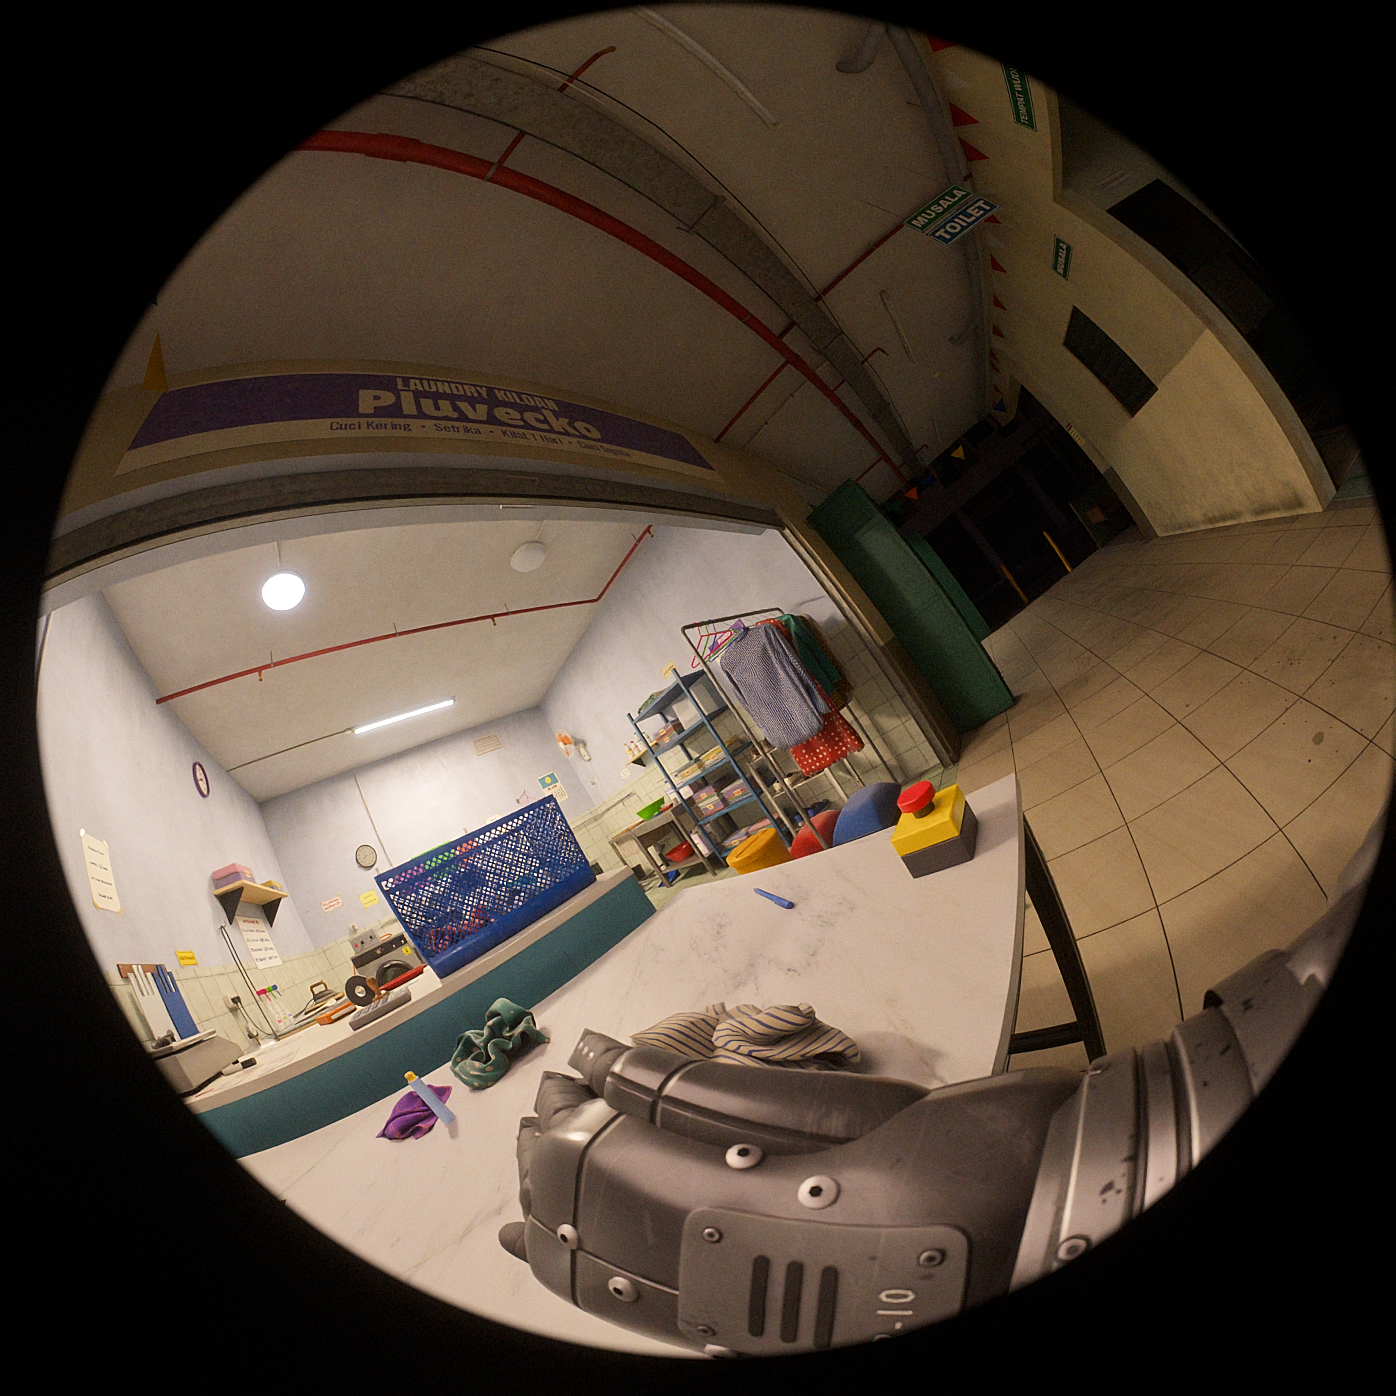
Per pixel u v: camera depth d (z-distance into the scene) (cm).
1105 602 252.6
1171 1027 21.0
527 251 87.7
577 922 73.2
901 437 411.8
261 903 142.0
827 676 248.3
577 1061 7.0
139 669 59.0
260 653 147.7
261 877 168.3
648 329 159.7
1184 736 78.7
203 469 32.9
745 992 31.9
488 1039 34.6
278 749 217.2
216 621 105.0
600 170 64.1
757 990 31.3
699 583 341.2
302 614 160.0
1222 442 83.6
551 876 83.3
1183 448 128.5
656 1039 18.9
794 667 222.6
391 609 220.2
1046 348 208.0
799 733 229.7
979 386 361.1
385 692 286.8
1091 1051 27.8
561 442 136.6
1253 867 26.7
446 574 234.0
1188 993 23.3
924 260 162.5
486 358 125.7
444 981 51.1
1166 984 29.9
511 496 110.5
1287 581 48.4
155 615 62.5
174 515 28.3
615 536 326.3
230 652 125.0
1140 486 225.0
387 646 245.4
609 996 44.4
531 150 43.5
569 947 68.8
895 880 36.5
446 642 296.8
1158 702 105.4
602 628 431.4
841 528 289.8
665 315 155.5
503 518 135.7
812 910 41.6
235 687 142.1
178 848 65.7
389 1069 31.3
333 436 66.1
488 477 107.6
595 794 528.9
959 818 32.2
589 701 479.4
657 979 43.9
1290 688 36.2
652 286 134.5
